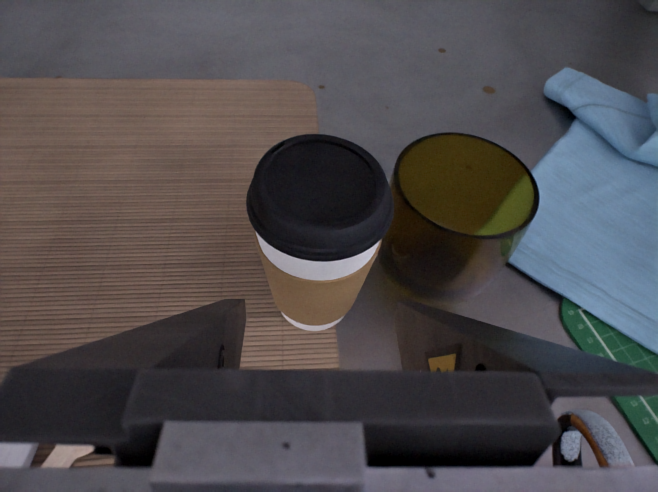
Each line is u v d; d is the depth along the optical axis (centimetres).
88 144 34.9
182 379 5.5
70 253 28.9
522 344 8.5
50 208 31.0
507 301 29.3
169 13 47.8
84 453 21.7
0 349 25.0
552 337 28.0
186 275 28.5
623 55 48.3
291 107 39.0
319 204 18.7
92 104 37.7
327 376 5.6
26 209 30.8
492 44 48.0
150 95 38.8
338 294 21.8
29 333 25.6
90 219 30.6
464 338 9.3
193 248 29.7
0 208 30.7
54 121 36.2
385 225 19.3
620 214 33.9
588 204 34.3
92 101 37.9
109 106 37.6
